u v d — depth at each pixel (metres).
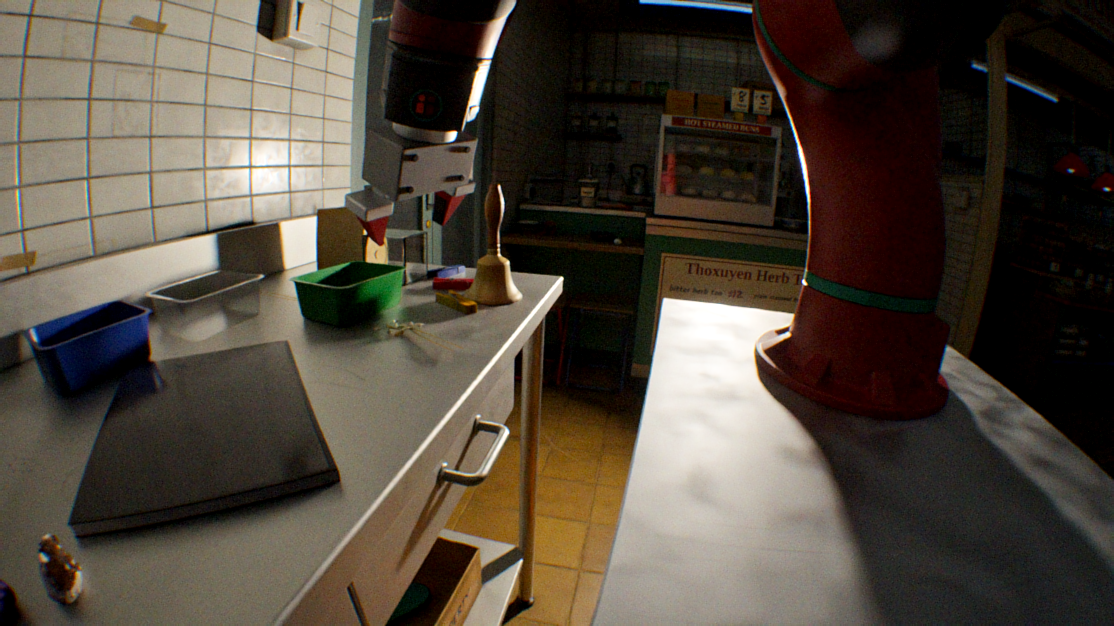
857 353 0.308
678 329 0.475
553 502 1.339
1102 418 1.341
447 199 0.407
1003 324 2.016
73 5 0.241
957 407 0.280
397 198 0.325
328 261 0.702
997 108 1.359
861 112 0.286
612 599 0.147
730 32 2.955
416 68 0.254
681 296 1.950
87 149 0.324
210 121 0.517
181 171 0.482
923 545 0.149
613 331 2.369
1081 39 1.028
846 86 0.258
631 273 2.275
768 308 1.880
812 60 0.245
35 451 0.152
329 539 0.177
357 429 0.275
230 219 0.593
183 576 0.128
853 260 0.308
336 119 0.826
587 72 3.304
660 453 0.250
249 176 0.621
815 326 0.344
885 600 0.125
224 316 0.456
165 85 0.420
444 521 0.371
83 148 0.318
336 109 0.819
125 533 0.135
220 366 0.312
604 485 1.435
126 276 0.389
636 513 0.198
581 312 2.066
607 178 3.510
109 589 0.101
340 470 0.230
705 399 0.318
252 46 0.560
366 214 0.318
